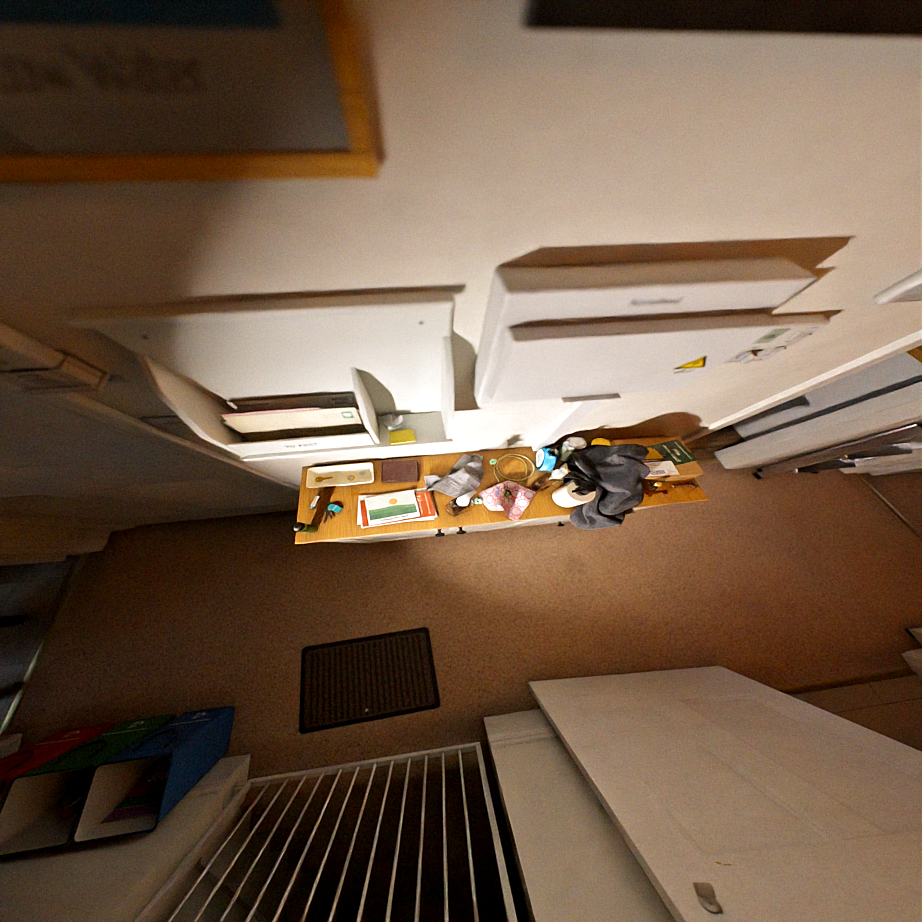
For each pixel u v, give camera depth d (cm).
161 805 85.7
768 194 27.4
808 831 58.6
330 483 86.6
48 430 56.0
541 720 114.1
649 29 16.6
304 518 81.4
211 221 24.6
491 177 23.8
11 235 24.1
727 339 36.0
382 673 126.8
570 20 16.1
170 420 54.0
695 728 89.7
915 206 30.1
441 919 169.5
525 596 144.4
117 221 23.9
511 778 90.1
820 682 128.2
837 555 157.6
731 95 20.6
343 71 16.9
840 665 131.8
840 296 42.1
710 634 137.3
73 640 131.8
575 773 89.3
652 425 88.9
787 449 152.0
